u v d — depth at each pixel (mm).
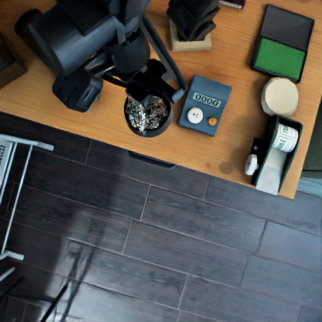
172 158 784
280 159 757
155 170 1684
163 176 1685
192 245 1691
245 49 788
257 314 1702
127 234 1684
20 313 1669
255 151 785
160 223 1685
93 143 1675
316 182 1021
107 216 1678
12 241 1666
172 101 451
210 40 767
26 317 1670
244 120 788
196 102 759
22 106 774
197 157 786
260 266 1701
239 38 787
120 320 1683
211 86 734
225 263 1696
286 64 776
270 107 760
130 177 1681
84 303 1677
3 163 1366
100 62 440
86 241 1676
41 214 1669
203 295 1693
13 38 773
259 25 788
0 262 1665
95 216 1677
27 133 1665
